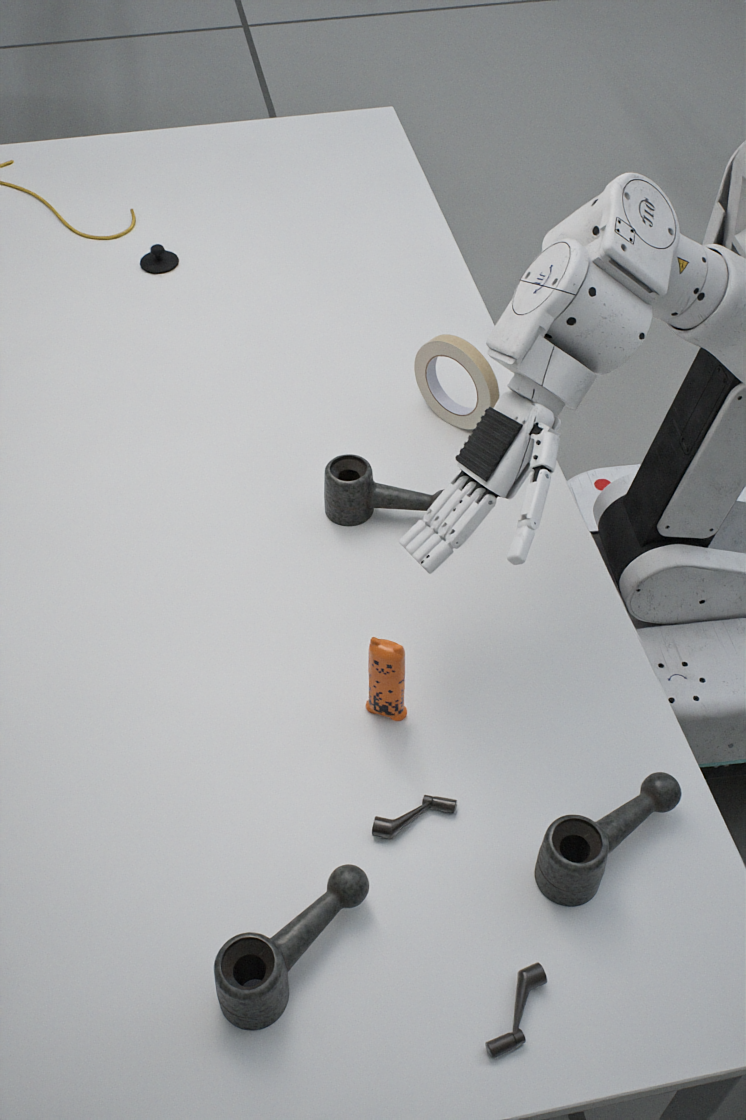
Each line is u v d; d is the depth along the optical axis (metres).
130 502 1.250
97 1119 0.814
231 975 0.834
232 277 1.552
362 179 1.733
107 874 0.944
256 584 1.165
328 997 0.873
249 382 1.394
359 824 0.975
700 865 0.947
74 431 1.333
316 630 1.123
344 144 1.810
